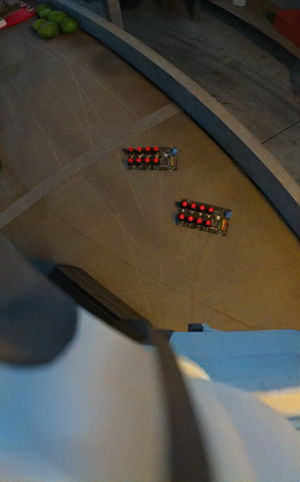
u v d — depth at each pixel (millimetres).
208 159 483
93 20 466
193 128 491
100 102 508
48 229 481
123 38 452
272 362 100
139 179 484
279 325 443
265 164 405
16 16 560
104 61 523
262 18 1042
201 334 135
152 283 462
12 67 538
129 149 466
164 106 500
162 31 1338
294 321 442
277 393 72
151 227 473
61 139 502
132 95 507
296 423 67
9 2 569
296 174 1192
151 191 480
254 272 456
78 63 526
